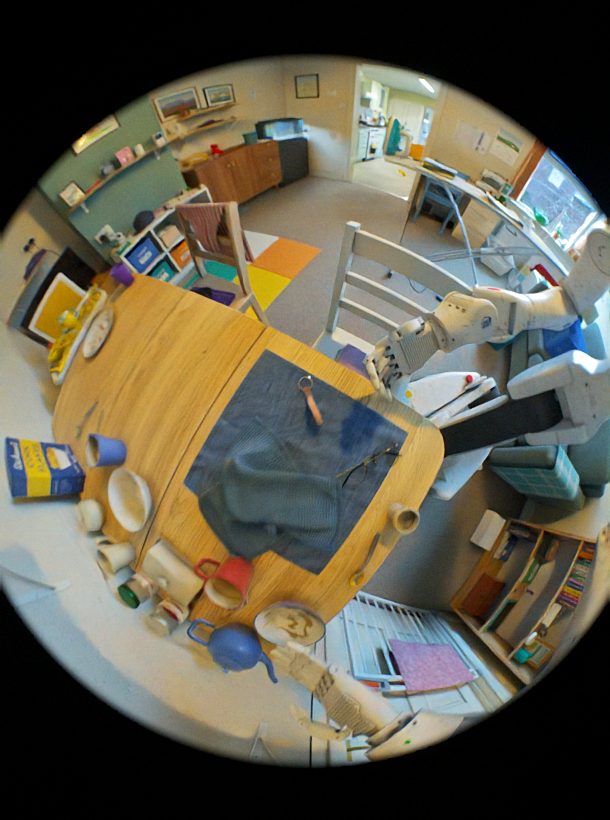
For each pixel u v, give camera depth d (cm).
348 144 108.0
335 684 7.8
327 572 33.6
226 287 80.4
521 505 95.1
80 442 40.1
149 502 33.0
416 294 127.7
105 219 54.3
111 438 35.3
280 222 148.9
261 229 147.6
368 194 161.7
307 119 78.1
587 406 15.2
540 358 72.6
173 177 71.5
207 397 40.6
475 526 96.5
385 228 144.5
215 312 44.6
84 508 29.3
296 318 125.5
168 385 41.6
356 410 39.1
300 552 34.5
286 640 26.0
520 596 45.5
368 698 5.2
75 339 45.3
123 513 32.2
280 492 34.6
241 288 79.7
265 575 33.7
